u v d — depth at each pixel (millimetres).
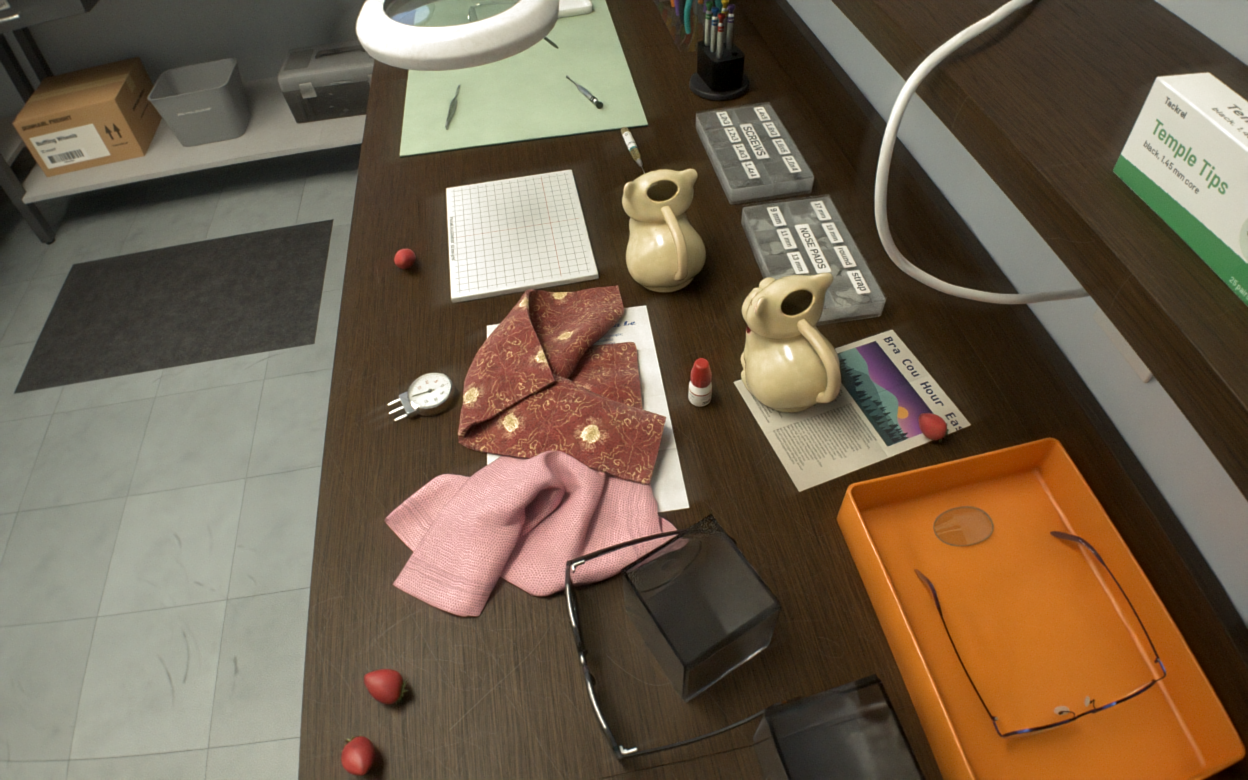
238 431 1755
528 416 637
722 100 1033
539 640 528
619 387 668
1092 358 563
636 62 1117
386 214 878
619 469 607
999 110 342
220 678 1346
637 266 743
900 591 540
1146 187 289
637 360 707
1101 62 376
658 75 1087
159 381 1872
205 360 1917
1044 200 309
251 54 2540
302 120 2343
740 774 462
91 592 1464
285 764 1240
